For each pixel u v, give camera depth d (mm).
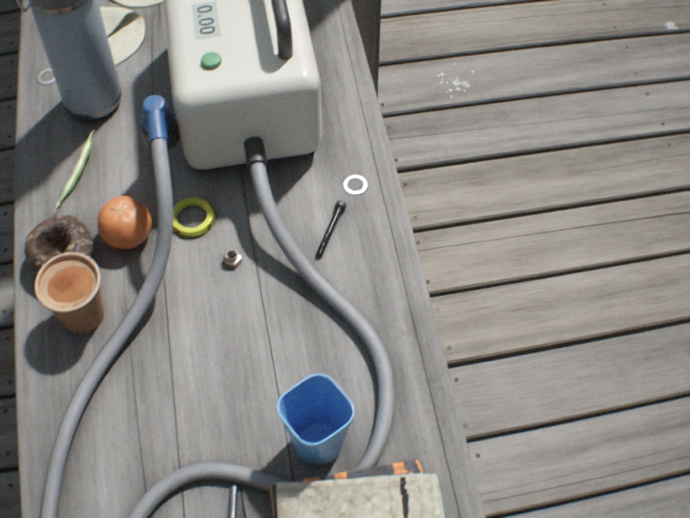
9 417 1675
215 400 1033
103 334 1074
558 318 1783
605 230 1885
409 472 981
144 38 1313
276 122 1115
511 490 1611
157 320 1083
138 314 1054
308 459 969
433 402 1032
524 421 1677
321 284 1084
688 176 1957
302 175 1188
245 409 1028
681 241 1872
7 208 1914
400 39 2153
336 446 954
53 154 1207
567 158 1978
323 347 1066
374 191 1175
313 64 1096
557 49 2142
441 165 1980
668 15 2210
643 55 2138
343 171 1191
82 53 1124
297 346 1067
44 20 1072
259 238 1140
